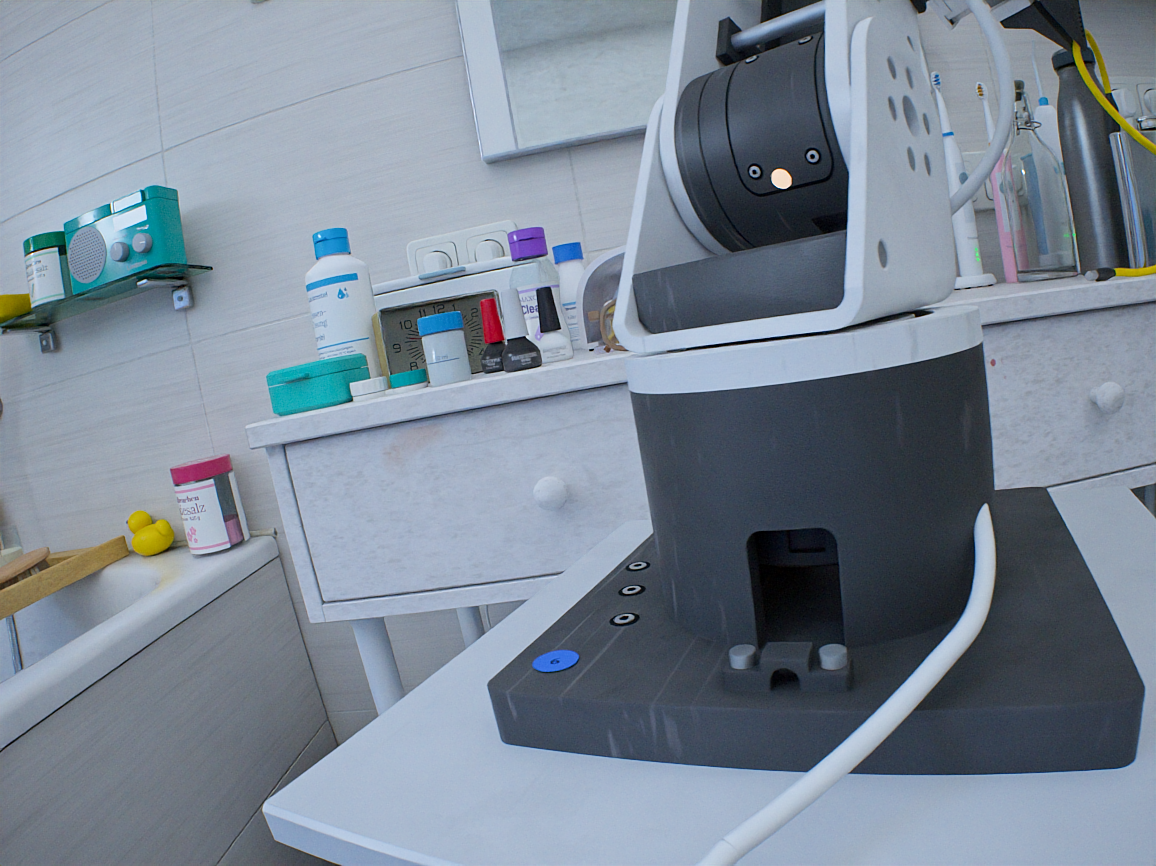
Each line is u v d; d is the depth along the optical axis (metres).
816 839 0.113
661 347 0.175
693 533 0.167
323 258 0.663
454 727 0.178
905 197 0.158
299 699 0.990
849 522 0.146
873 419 0.142
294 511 0.566
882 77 0.154
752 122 0.170
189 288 0.959
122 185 0.950
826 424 0.143
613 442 0.537
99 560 0.955
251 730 0.852
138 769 0.629
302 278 0.955
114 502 1.037
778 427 0.146
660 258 0.192
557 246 0.837
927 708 0.121
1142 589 0.165
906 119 0.174
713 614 0.167
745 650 0.146
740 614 0.161
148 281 0.869
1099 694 0.108
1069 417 0.506
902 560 0.146
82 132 0.940
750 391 0.148
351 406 0.535
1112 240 0.581
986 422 0.157
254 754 0.844
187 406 0.999
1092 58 0.560
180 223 0.891
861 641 0.150
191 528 0.915
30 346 1.006
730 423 0.152
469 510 0.554
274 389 0.574
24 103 0.938
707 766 0.143
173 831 0.652
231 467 0.958
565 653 0.177
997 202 0.771
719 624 0.166
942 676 0.120
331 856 0.141
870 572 0.147
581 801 0.139
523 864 0.122
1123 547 0.194
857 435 0.142
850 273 0.139
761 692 0.141
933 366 0.143
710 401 0.154
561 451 0.541
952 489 0.148
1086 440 0.508
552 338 0.590
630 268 0.185
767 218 0.184
